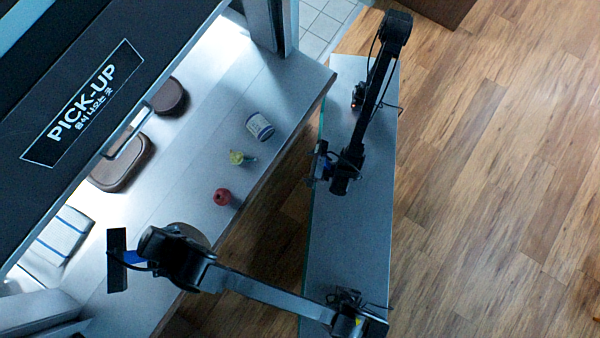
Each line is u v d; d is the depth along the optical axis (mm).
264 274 2075
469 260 2080
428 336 1982
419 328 1992
